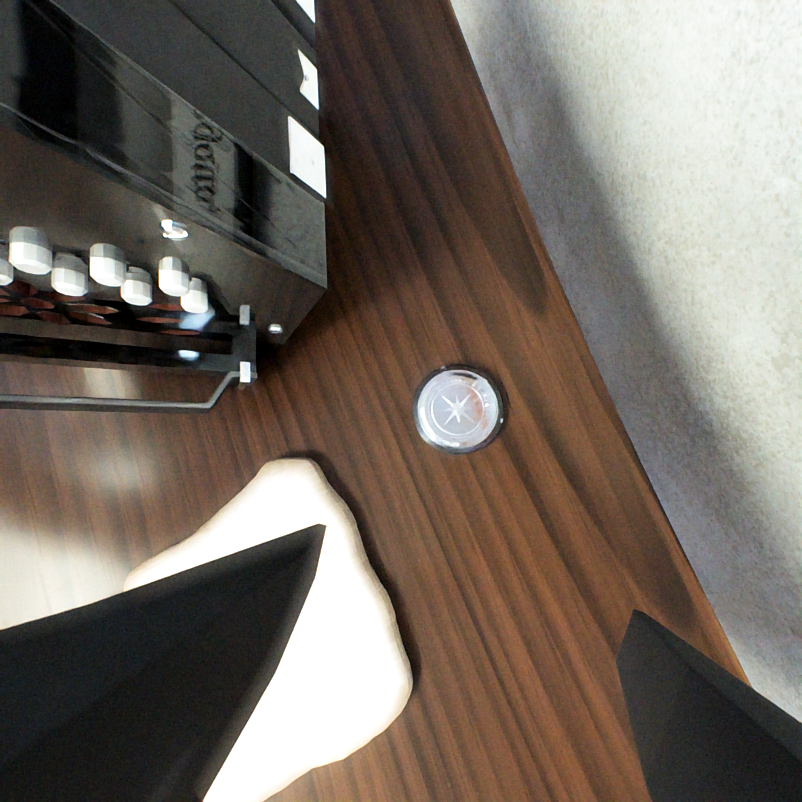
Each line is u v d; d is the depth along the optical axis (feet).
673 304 1.435
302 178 0.504
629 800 0.696
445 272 0.803
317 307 0.803
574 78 1.545
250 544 0.726
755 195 1.065
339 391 0.783
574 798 0.698
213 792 0.687
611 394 2.034
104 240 0.418
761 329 1.170
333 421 0.777
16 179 0.342
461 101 0.840
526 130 1.964
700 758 0.193
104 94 0.346
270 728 0.693
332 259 0.813
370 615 0.707
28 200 0.365
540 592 0.732
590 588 0.731
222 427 0.782
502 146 0.828
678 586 0.728
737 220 1.128
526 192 2.154
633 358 1.756
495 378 0.777
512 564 0.739
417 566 0.743
